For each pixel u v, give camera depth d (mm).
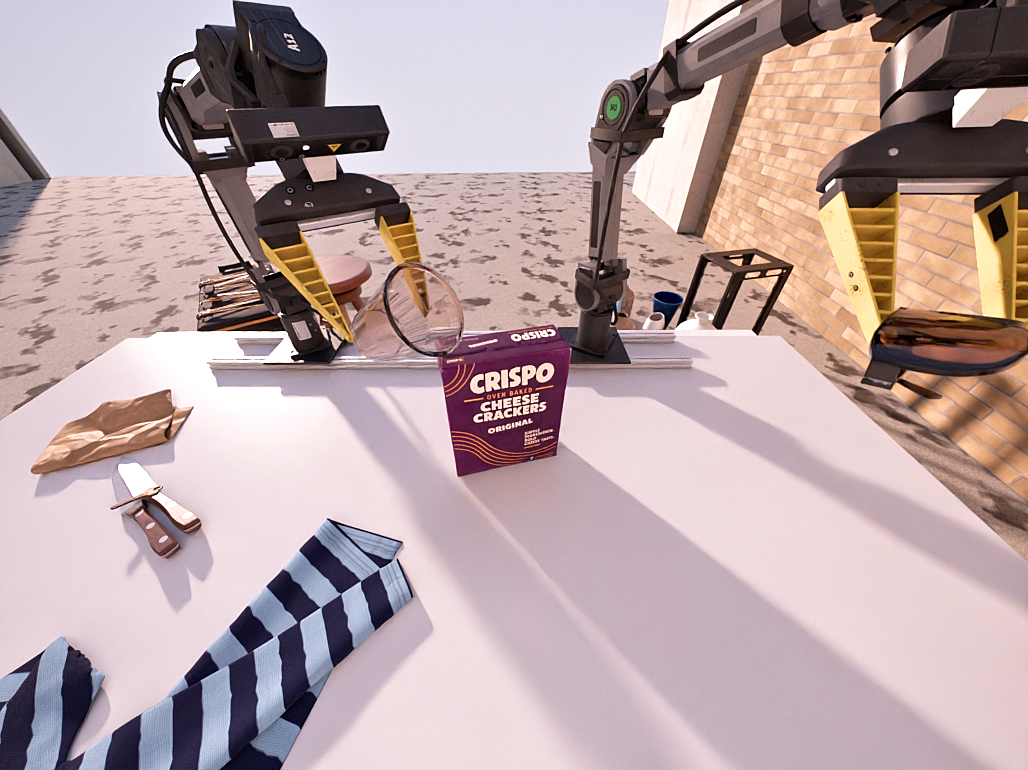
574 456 566
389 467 554
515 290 2871
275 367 751
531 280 3017
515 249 3605
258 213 329
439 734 324
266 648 370
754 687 346
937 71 214
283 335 828
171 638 384
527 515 489
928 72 215
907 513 484
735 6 361
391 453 576
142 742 314
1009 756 308
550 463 556
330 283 1494
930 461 1523
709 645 373
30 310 2717
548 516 487
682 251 3497
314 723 331
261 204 331
